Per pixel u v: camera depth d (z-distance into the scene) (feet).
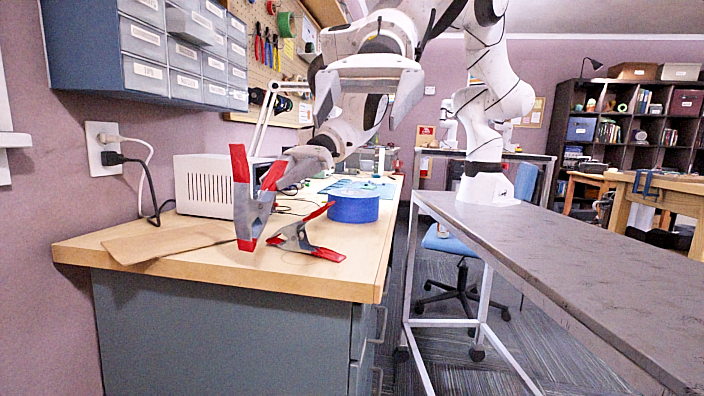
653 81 11.470
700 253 4.265
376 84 1.180
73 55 1.728
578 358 4.762
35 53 1.718
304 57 5.489
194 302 1.862
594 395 4.054
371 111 2.042
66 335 2.005
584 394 4.061
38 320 1.840
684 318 1.188
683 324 1.144
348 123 2.121
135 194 2.430
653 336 1.058
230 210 2.458
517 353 4.799
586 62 12.907
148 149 2.516
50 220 1.859
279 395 1.887
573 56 12.942
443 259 8.543
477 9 2.316
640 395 4.097
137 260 1.633
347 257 1.880
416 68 1.130
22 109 1.682
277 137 4.945
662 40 12.359
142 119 2.437
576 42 12.835
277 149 4.983
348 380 1.827
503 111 3.081
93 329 2.182
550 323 5.681
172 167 2.789
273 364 1.853
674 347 1.003
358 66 1.167
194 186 2.496
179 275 1.726
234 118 3.530
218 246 1.943
